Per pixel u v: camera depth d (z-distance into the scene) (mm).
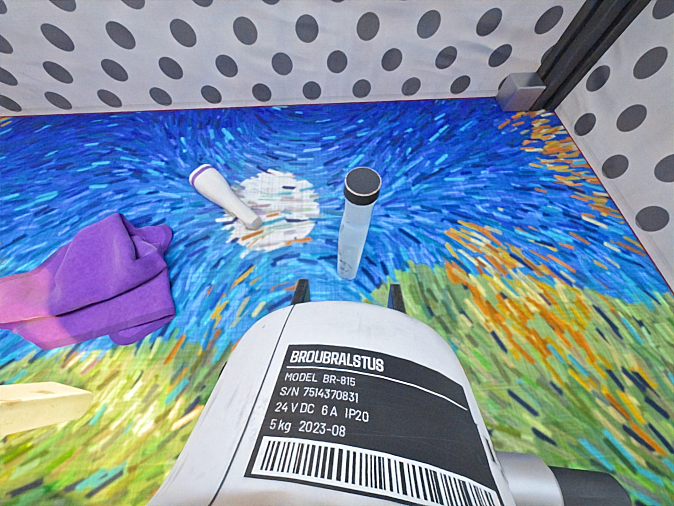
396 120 362
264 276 261
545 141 342
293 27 293
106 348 231
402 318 71
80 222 291
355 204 157
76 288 234
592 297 249
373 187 150
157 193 308
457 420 50
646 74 263
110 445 200
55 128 360
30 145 346
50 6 265
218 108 377
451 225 286
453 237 279
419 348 62
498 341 232
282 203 301
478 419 56
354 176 154
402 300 94
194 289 255
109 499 186
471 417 54
